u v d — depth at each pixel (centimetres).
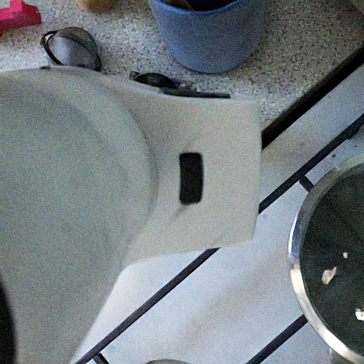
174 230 22.8
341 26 59.3
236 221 23.3
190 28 48.0
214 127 22.2
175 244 23.0
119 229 15.0
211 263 58.1
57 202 11.6
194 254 58.4
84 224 12.5
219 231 23.3
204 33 48.7
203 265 58.1
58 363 11.6
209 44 51.3
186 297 57.9
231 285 57.6
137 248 22.7
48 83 18.7
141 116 21.5
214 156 22.4
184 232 22.9
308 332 56.2
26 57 62.5
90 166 14.0
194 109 21.9
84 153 14.1
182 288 58.0
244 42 54.0
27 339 10.0
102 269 13.4
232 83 59.7
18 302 9.8
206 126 22.1
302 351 56.0
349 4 59.5
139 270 58.7
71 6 62.7
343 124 58.6
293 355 56.0
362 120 54.3
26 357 10.1
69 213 11.9
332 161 58.2
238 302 57.3
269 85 59.2
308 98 63.8
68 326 11.5
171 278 58.3
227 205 23.0
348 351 42.3
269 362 56.2
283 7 60.2
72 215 12.0
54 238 11.0
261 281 57.3
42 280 10.4
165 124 21.7
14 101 13.2
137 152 19.8
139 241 22.6
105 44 61.7
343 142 58.3
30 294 10.0
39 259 10.4
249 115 22.5
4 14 59.2
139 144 20.2
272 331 56.6
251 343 56.6
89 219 12.8
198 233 23.1
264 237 57.9
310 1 60.0
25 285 9.9
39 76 19.1
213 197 22.8
